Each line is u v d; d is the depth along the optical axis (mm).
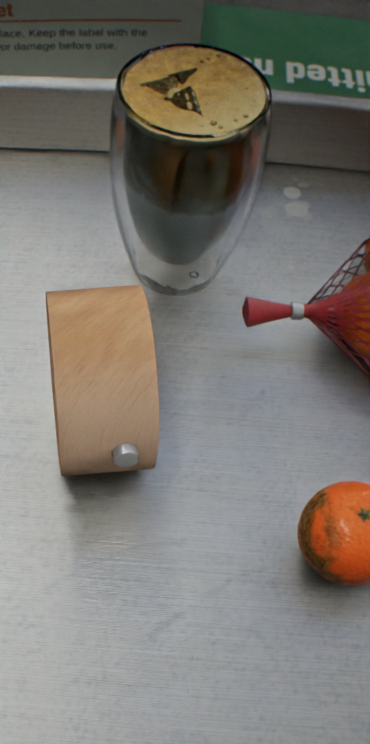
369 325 509
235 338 555
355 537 442
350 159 608
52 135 624
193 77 460
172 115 449
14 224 606
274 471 512
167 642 470
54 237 599
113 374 435
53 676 464
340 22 1382
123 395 437
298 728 446
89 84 583
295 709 450
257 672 460
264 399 534
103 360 435
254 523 498
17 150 640
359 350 525
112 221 603
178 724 450
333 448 517
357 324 514
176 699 456
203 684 459
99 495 510
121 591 484
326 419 526
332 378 539
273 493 506
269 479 510
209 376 543
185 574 486
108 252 591
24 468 520
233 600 479
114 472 516
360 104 568
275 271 578
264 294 570
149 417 442
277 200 608
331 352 548
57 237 599
